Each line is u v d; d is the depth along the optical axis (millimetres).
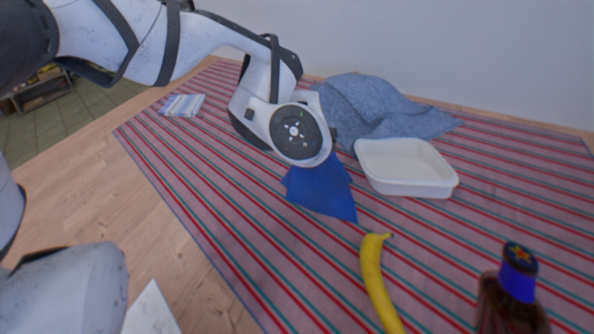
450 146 619
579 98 566
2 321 197
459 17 673
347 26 919
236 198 621
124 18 222
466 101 727
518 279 267
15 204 219
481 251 417
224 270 479
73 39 210
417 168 582
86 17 211
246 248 507
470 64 691
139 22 234
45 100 3554
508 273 274
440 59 739
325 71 1063
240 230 544
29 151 2373
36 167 949
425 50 760
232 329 399
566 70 566
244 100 360
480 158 571
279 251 488
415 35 765
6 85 158
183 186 696
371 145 634
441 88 763
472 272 396
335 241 481
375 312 379
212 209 608
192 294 455
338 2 913
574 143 553
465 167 559
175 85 1381
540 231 424
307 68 1132
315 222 523
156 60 245
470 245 428
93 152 955
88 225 648
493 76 663
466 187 519
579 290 353
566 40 551
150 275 502
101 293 216
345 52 962
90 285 215
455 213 479
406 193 522
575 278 365
